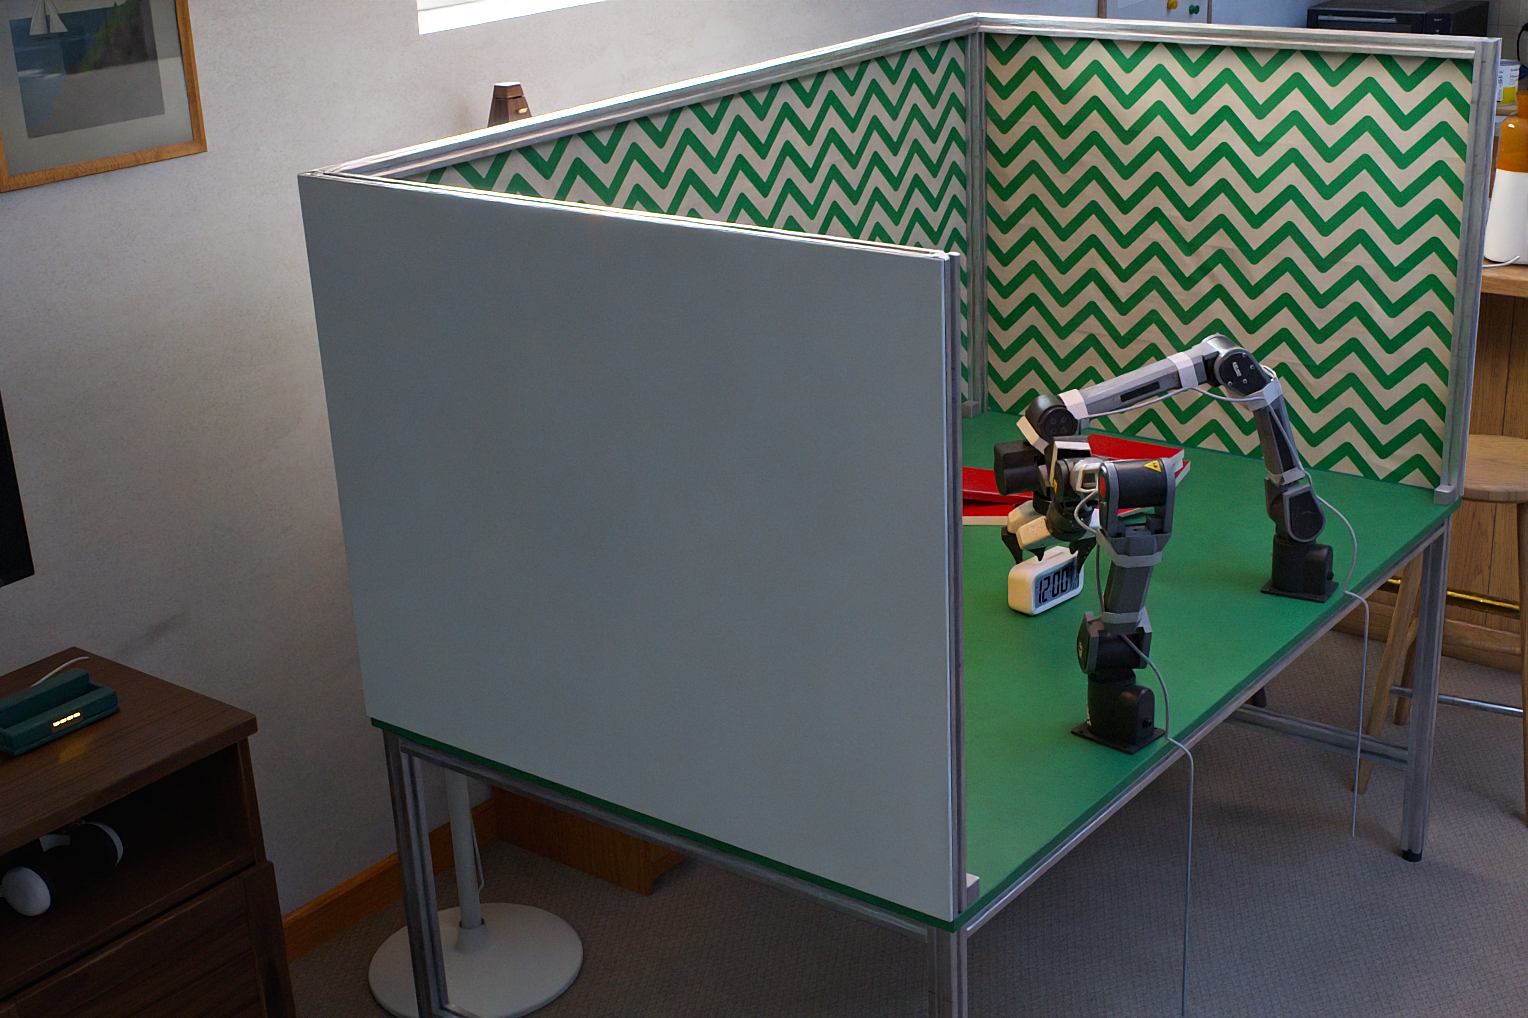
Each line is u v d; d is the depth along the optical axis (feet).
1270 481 10.315
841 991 11.316
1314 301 11.709
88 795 8.792
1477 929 11.611
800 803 7.950
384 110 11.231
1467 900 11.896
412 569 8.971
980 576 10.760
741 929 11.949
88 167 9.772
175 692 9.704
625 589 8.174
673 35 12.999
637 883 12.342
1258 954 11.474
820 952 11.687
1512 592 14.507
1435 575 11.630
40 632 10.122
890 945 11.722
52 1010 8.835
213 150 10.390
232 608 11.052
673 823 8.444
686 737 8.230
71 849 9.532
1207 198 11.914
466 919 11.528
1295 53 11.313
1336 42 11.075
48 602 10.125
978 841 8.210
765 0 13.662
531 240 7.876
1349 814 12.879
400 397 8.651
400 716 9.367
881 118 11.924
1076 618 10.203
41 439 9.918
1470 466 12.480
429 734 9.275
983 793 8.576
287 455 11.153
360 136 11.132
